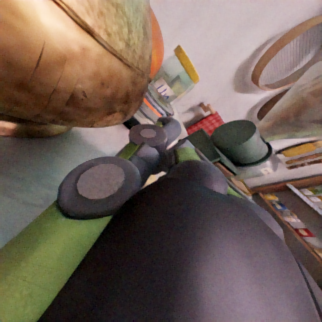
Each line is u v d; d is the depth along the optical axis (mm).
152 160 53
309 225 1819
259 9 559
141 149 52
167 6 518
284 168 1611
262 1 547
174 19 540
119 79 59
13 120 90
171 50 600
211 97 785
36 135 99
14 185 79
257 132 263
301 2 569
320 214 1735
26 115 52
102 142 145
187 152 63
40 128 102
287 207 1971
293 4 568
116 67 55
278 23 595
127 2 53
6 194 76
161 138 58
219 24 566
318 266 1695
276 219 1978
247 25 582
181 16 537
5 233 70
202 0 521
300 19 601
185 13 534
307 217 1851
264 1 548
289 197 2003
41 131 102
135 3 56
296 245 1812
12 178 81
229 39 601
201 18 548
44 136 103
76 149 117
